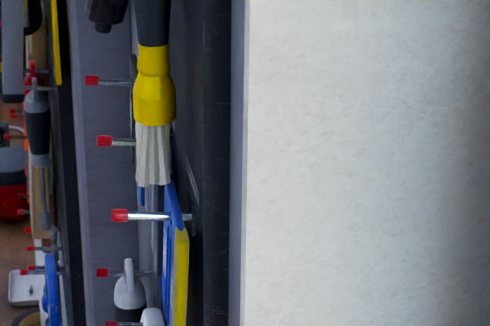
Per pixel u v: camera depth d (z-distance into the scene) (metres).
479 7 0.634
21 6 1.306
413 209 0.690
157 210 0.830
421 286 0.719
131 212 0.749
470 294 0.730
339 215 0.682
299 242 0.685
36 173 1.591
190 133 0.742
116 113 1.275
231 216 0.713
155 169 0.756
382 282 0.712
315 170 0.664
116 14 0.826
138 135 0.750
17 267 2.476
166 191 0.772
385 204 0.684
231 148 0.693
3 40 1.321
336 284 0.705
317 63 0.631
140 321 0.961
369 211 0.685
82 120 1.272
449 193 0.690
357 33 0.627
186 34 0.722
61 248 1.730
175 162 0.829
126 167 1.310
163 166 0.754
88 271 1.370
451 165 0.681
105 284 1.380
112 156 1.300
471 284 0.726
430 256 0.710
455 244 0.709
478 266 0.721
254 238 0.678
